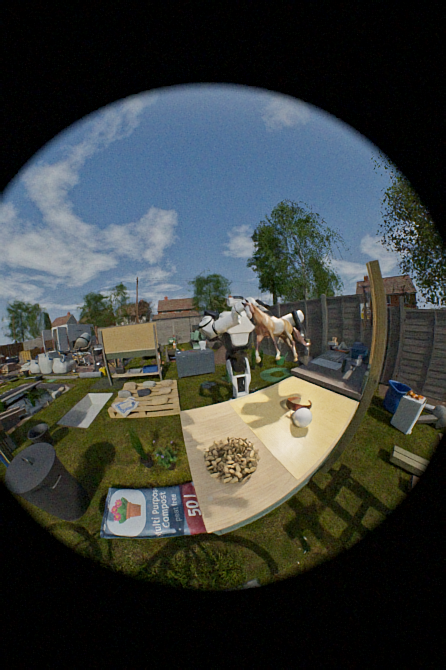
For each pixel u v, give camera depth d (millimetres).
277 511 250
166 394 1941
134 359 4897
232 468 229
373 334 284
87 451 612
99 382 2427
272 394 608
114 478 464
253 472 195
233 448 292
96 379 2571
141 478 557
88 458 539
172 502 352
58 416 866
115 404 1476
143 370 2770
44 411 775
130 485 456
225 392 2206
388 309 748
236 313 547
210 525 75
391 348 735
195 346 6721
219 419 478
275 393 611
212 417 495
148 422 1375
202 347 3333
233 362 984
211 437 375
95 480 357
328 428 260
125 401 1634
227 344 941
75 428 836
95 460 553
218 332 630
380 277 209
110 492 302
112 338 2351
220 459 244
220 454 271
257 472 205
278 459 229
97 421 1133
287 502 290
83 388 1962
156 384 2364
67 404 1226
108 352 2335
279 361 3177
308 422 295
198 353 2995
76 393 1668
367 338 1162
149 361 4564
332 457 382
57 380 1977
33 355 3216
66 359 2794
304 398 492
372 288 255
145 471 641
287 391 600
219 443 316
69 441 600
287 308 3268
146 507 274
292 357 3225
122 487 407
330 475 326
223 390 2288
